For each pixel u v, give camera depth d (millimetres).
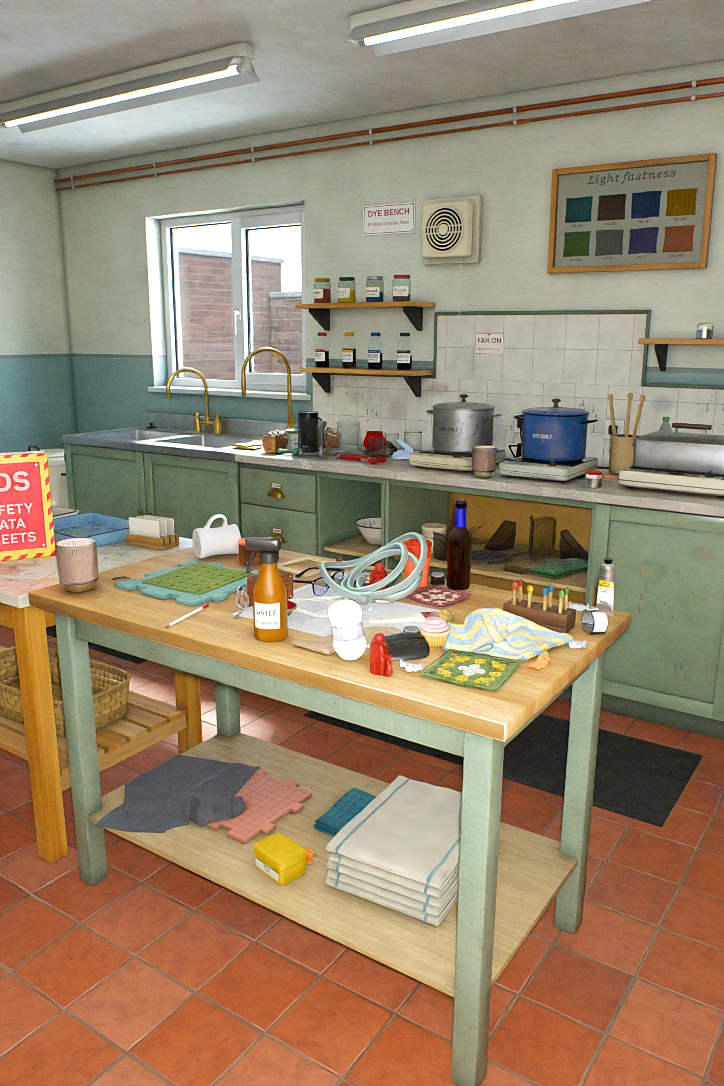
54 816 2363
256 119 4104
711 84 3183
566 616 1802
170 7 2684
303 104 3834
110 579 2204
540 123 3594
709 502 2951
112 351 5390
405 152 3973
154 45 3042
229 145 4541
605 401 3675
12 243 5160
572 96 3497
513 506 3993
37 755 2298
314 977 1966
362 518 4146
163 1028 1815
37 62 3225
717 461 3069
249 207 4606
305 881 1970
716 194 3271
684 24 2801
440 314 4029
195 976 1966
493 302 3881
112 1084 1674
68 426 5695
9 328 5228
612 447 3533
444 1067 1720
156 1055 1745
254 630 1773
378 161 4062
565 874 1998
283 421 4719
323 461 3867
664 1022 1834
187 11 2719
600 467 3694
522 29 2870
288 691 1739
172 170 4802
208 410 4928
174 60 3194
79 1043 1773
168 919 2161
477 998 1600
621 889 2283
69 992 1913
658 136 3345
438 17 2529
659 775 2870
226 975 1970
